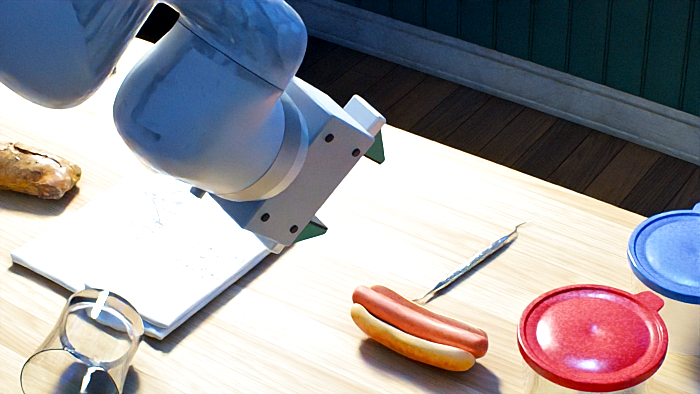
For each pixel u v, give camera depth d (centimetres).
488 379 116.8
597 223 133.7
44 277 129.0
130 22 77.9
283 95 86.9
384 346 120.5
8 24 75.1
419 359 116.9
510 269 128.5
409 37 320.7
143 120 79.7
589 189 284.8
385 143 145.5
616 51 289.8
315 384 116.9
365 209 136.4
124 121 80.7
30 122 150.5
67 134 148.4
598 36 290.6
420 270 128.7
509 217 134.8
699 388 114.9
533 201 136.8
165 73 79.7
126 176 140.0
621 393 114.9
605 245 130.9
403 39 322.1
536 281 127.0
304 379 117.4
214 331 122.5
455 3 308.4
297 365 118.8
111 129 148.9
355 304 119.9
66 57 76.5
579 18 291.1
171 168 80.6
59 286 127.9
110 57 78.4
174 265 127.8
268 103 82.0
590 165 291.6
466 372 117.6
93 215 134.6
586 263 128.8
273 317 123.9
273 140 84.4
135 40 164.2
